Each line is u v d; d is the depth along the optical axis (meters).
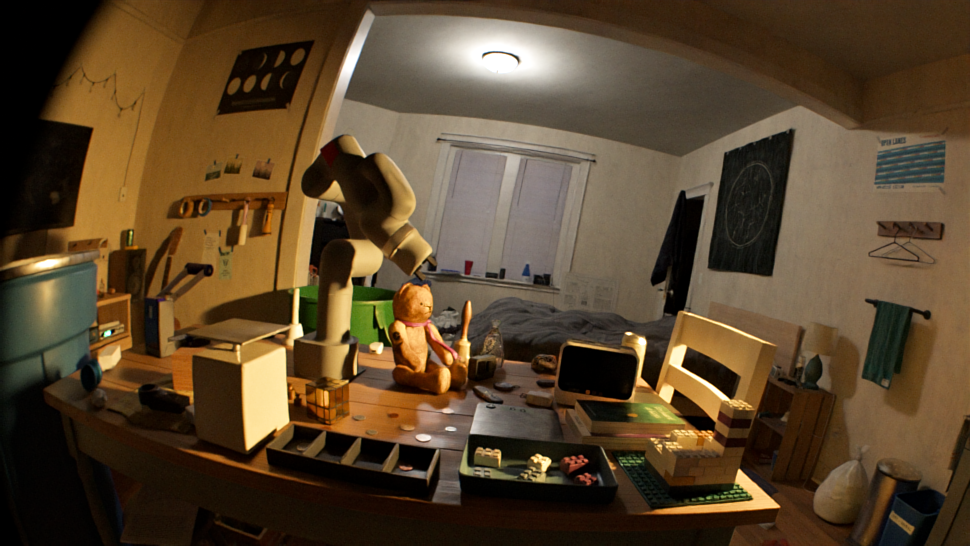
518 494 0.503
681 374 1.063
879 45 1.731
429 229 4.753
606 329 2.956
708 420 3.346
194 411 0.353
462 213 4.937
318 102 1.423
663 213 5.573
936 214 1.809
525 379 1.029
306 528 0.446
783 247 3.185
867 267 2.328
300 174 1.500
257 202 1.445
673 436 0.666
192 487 0.367
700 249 4.605
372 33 2.142
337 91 1.481
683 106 3.608
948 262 1.749
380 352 0.983
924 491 1.624
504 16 1.683
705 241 4.523
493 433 0.643
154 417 0.338
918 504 1.631
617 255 5.542
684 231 4.609
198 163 1.221
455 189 4.836
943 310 1.782
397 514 0.440
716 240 4.214
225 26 0.956
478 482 0.485
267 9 1.073
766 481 2.450
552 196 5.215
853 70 2.138
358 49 1.494
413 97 3.725
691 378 1.020
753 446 3.039
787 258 3.129
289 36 1.222
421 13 1.550
